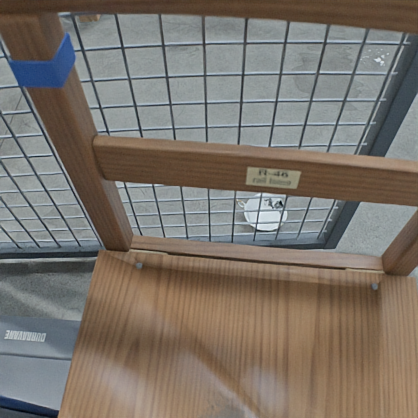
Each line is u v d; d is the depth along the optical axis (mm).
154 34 1493
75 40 1486
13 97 1331
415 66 502
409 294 499
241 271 518
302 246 945
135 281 512
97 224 494
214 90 1328
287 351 466
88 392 443
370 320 483
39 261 1017
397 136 1225
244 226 1065
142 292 505
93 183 417
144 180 421
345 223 854
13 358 796
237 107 1287
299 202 1102
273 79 1355
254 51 1434
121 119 1265
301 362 459
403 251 478
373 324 480
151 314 490
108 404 436
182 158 383
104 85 1349
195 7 243
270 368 456
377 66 1396
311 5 233
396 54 503
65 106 324
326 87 1336
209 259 528
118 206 488
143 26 1522
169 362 461
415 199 398
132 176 417
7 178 1153
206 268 521
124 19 1550
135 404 437
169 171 403
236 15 245
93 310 493
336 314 488
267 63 1399
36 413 613
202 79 1357
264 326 482
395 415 426
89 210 466
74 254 940
